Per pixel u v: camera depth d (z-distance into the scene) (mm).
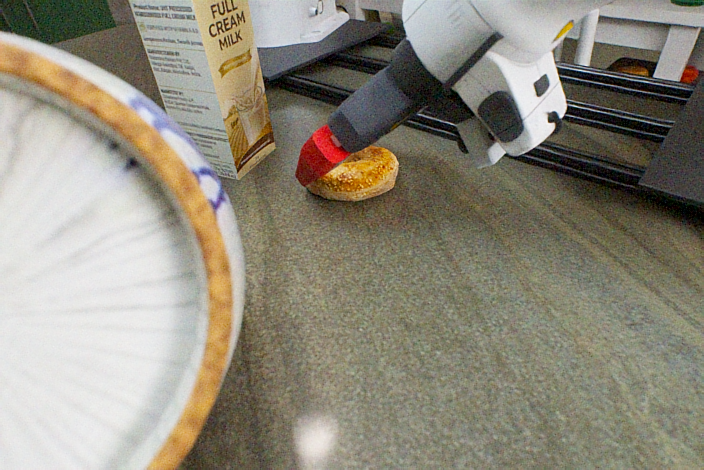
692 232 359
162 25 385
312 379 277
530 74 271
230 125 433
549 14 231
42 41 1902
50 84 114
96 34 968
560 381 265
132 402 139
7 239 123
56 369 129
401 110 316
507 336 292
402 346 291
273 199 433
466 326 301
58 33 1934
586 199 402
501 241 365
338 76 681
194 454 245
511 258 349
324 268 353
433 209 404
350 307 320
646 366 269
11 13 1790
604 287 320
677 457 228
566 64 607
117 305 137
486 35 244
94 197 134
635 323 294
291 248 375
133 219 139
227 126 429
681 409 247
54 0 1880
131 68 772
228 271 137
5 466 123
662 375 264
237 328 177
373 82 314
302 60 669
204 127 439
